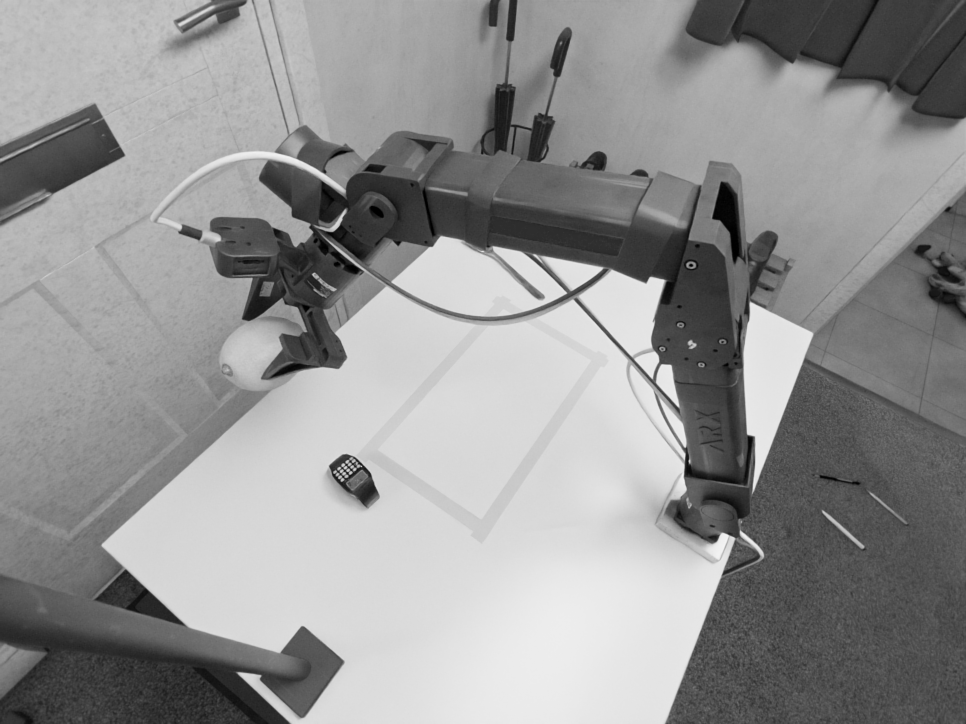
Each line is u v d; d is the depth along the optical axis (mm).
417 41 1198
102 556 1174
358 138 1194
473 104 1546
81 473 1009
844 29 1077
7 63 612
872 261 1371
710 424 448
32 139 668
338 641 549
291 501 627
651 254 331
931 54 1017
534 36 1479
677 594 602
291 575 581
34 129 665
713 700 1204
